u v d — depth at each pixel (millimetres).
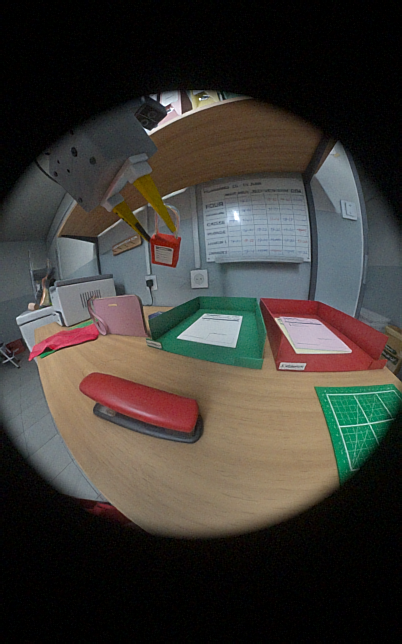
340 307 345
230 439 90
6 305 1004
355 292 296
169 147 192
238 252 451
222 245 465
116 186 74
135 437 91
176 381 178
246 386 156
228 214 410
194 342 286
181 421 82
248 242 423
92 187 57
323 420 76
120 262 726
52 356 215
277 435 82
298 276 396
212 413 123
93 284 545
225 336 299
